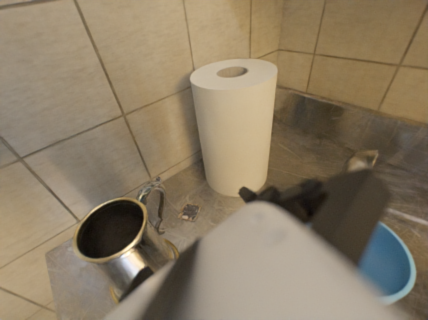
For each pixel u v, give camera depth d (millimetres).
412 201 349
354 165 334
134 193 429
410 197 354
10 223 308
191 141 460
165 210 399
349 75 410
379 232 275
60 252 360
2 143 259
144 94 343
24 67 240
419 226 316
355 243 62
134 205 262
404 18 317
